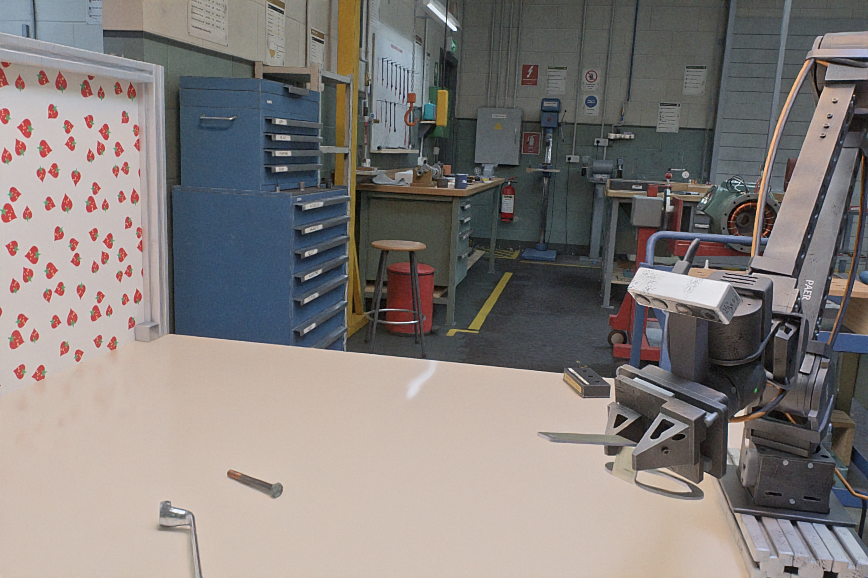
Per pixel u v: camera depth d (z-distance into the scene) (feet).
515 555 2.819
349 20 13.600
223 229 8.879
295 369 4.958
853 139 3.050
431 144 23.969
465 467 3.572
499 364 13.530
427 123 21.837
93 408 4.089
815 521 2.906
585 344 15.247
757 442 3.043
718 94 26.097
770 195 12.747
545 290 20.940
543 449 3.834
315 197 9.432
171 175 8.997
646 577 2.716
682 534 3.039
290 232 8.725
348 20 13.603
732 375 2.151
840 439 5.852
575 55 27.080
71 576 2.549
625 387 2.122
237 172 8.785
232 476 3.322
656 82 26.722
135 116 5.232
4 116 4.051
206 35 9.513
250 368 4.932
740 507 2.967
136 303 5.435
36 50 4.106
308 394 4.485
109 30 8.264
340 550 2.794
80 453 3.516
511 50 27.473
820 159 2.676
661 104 26.815
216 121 8.720
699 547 2.944
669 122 26.874
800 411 2.859
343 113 13.932
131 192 5.260
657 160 27.195
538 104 27.637
